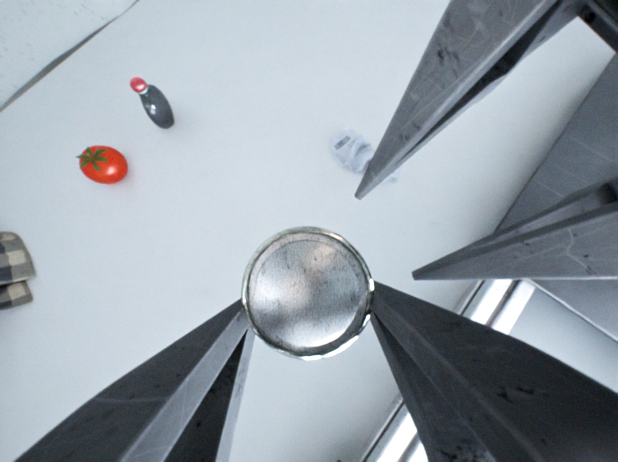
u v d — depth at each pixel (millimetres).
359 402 274
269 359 290
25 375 299
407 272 307
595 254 54
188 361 57
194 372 55
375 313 86
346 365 284
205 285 315
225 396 72
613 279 250
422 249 313
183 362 57
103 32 435
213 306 308
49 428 283
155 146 371
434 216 323
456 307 289
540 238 60
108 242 336
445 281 302
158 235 335
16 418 287
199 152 365
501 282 260
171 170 359
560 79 365
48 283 326
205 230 334
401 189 334
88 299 318
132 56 418
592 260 55
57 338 308
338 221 328
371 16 414
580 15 73
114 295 318
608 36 70
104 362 298
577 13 73
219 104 384
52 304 319
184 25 430
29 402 291
